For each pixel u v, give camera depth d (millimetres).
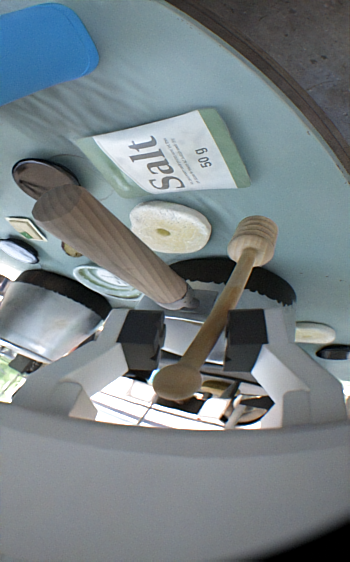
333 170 139
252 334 62
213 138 158
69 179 243
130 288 387
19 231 393
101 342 73
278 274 241
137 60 145
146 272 143
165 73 145
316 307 252
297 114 127
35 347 417
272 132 143
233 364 65
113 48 144
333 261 193
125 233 127
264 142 151
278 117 133
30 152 258
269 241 111
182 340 329
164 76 147
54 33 124
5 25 107
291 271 229
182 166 179
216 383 433
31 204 334
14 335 424
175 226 238
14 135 247
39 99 201
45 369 66
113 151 197
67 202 108
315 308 254
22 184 280
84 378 67
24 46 114
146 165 191
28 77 123
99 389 72
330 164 137
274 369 53
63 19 126
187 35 118
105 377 72
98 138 199
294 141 140
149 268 144
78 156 237
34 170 253
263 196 184
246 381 362
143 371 6421
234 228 223
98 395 5580
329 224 170
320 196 158
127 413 4559
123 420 4433
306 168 149
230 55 118
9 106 220
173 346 325
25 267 533
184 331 337
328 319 257
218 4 514
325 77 539
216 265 249
